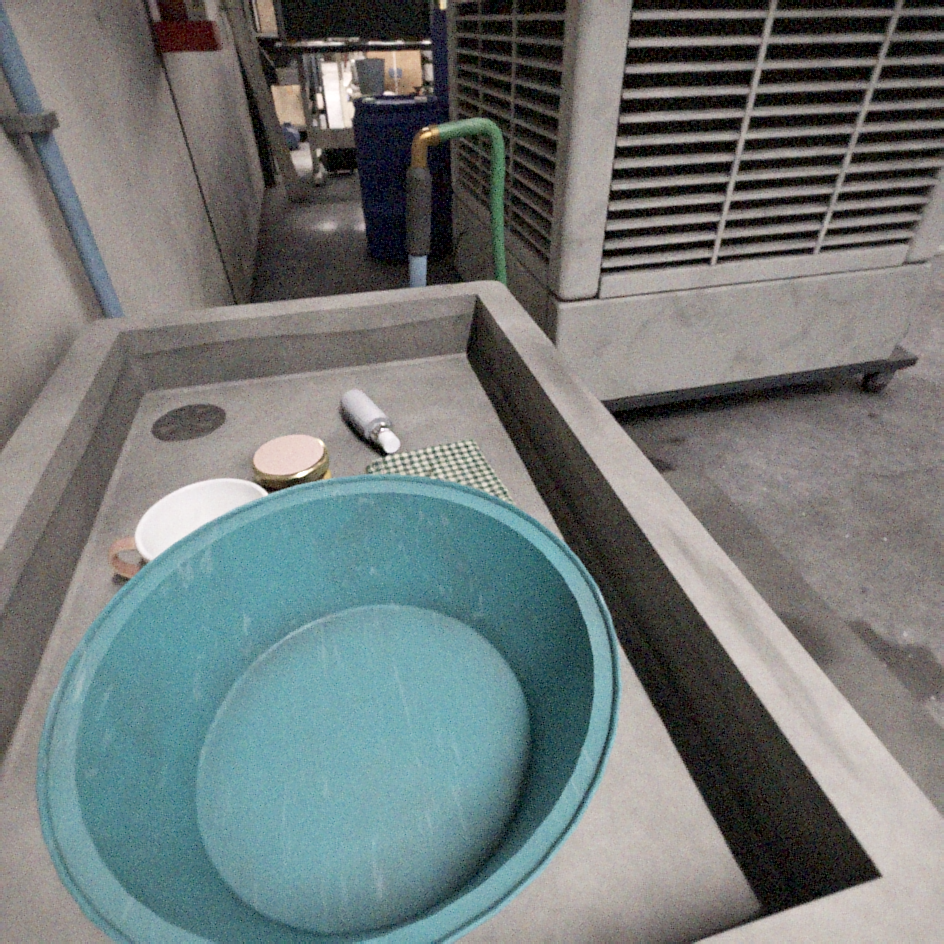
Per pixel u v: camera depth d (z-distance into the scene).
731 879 0.332
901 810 0.276
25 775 0.382
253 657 0.441
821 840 0.292
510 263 1.574
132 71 1.207
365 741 0.394
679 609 0.395
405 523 0.457
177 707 0.379
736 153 1.187
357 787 0.370
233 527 0.419
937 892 0.251
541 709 0.389
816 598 1.139
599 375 1.420
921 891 0.251
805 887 0.310
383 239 2.684
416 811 0.359
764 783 0.332
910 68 1.211
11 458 0.507
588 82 1.039
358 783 0.372
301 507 0.441
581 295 1.284
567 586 0.374
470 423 0.709
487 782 0.372
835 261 1.400
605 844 0.347
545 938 0.312
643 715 0.411
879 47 1.170
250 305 0.775
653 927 0.315
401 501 0.451
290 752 0.388
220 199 2.057
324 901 0.323
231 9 3.038
